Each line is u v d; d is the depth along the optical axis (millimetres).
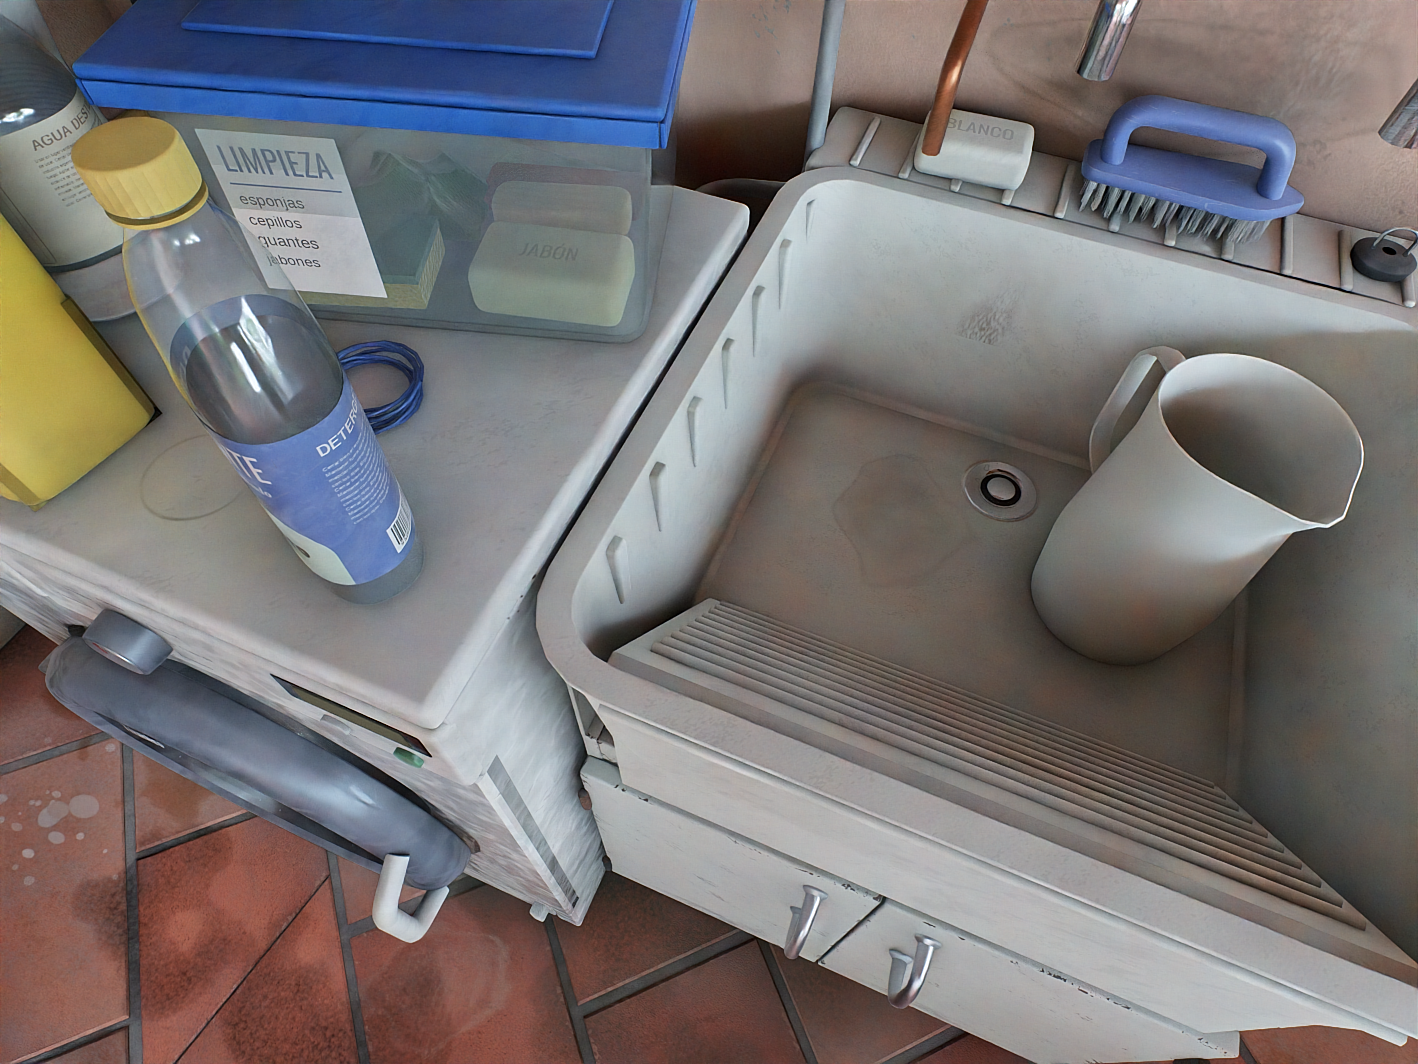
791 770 406
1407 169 627
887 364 803
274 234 480
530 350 536
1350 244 645
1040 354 733
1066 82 670
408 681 406
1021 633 693
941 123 580
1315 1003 383
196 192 273
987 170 666
